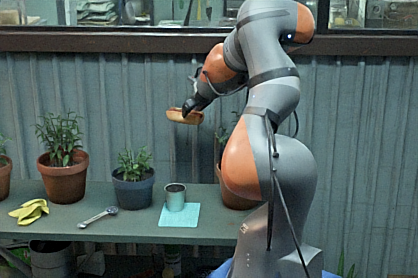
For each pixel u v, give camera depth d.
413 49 2.115
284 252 1.482
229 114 2.278
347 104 2.234
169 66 2.212
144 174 2.098
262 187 1.415
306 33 1.583
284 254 1.484
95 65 2.241
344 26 4.681
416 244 2.430
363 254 2.455
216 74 1.914
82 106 2.291
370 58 2.166
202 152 2.342
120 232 1.955
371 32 2.157
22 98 2.308
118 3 10.652
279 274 1.492
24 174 2.414
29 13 7.119
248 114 1.478
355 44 2.121
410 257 2.440
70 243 2.248
